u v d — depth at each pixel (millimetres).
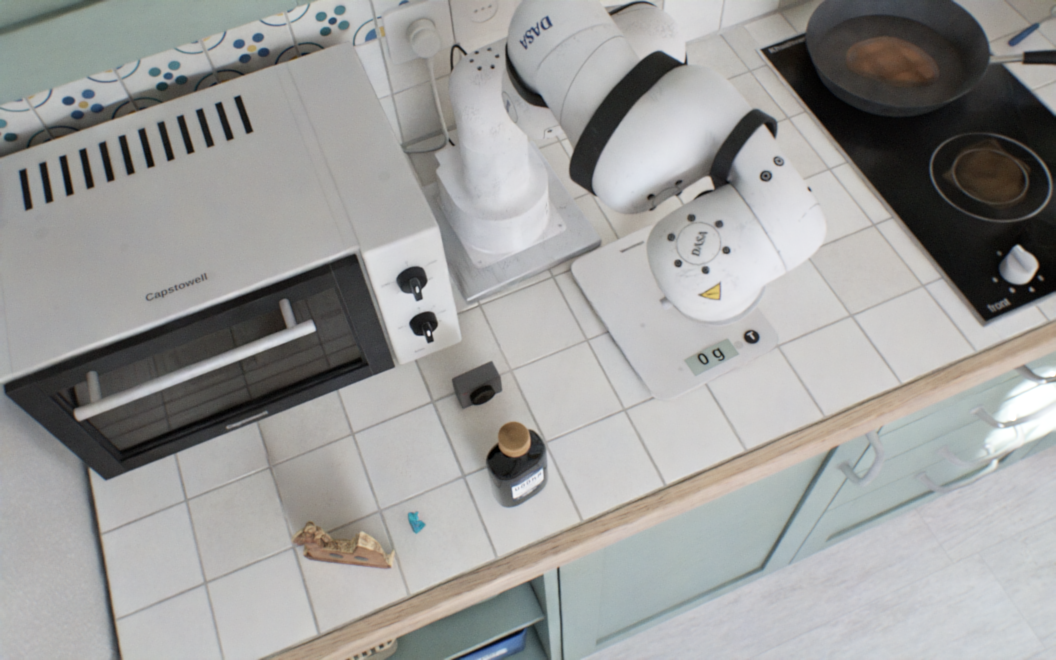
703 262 640
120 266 947
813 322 1131
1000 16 1377
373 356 1081
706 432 1067
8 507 883
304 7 1093
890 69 1323
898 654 1744
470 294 1176
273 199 977
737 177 662
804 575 1835
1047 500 1874
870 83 1314
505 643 1551
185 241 957
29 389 890
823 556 1852
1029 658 1722
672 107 675
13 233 982
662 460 1054
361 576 1011
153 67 1078
